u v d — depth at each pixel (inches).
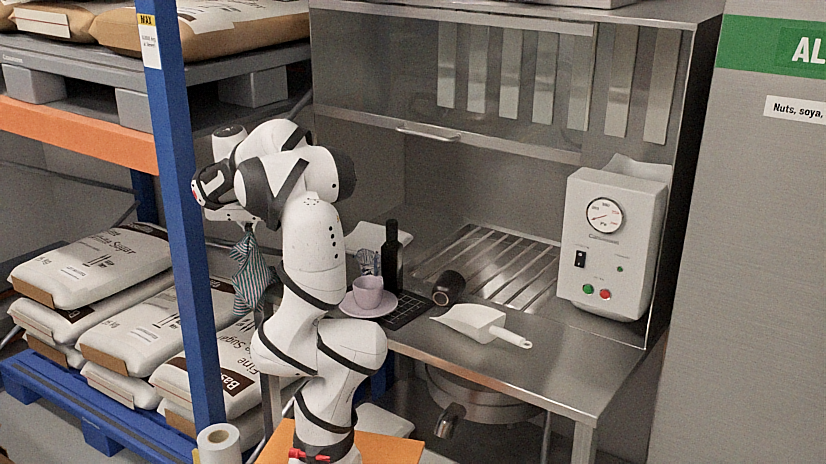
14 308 111.66
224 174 58.24
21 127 82.64
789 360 58.97
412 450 63.49
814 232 54.69
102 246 115.99
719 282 60.06
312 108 105.00
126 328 103.65
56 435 106.66
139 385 101.12
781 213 55.55
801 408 59.74
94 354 102.10
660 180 75.28
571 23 60.54
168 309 108.24
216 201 63.36
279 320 52.46
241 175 49.79
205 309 76.27
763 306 58.69
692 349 63.40
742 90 54.19
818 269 55.41
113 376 103.23
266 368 53.21
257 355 52.88
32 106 81.64
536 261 89.34
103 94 87.15
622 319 70.84
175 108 67.20
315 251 49.30
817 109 51.83
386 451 63.34
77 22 80.10
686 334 63.24
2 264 148.92
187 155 69.61
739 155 55.84
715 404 63.92
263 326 53.71
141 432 98.80
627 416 92.52
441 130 71.36
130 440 97.23
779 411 60.88
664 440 68.05
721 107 55.41
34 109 80.46
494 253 92.05
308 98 83.40
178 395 92.91
